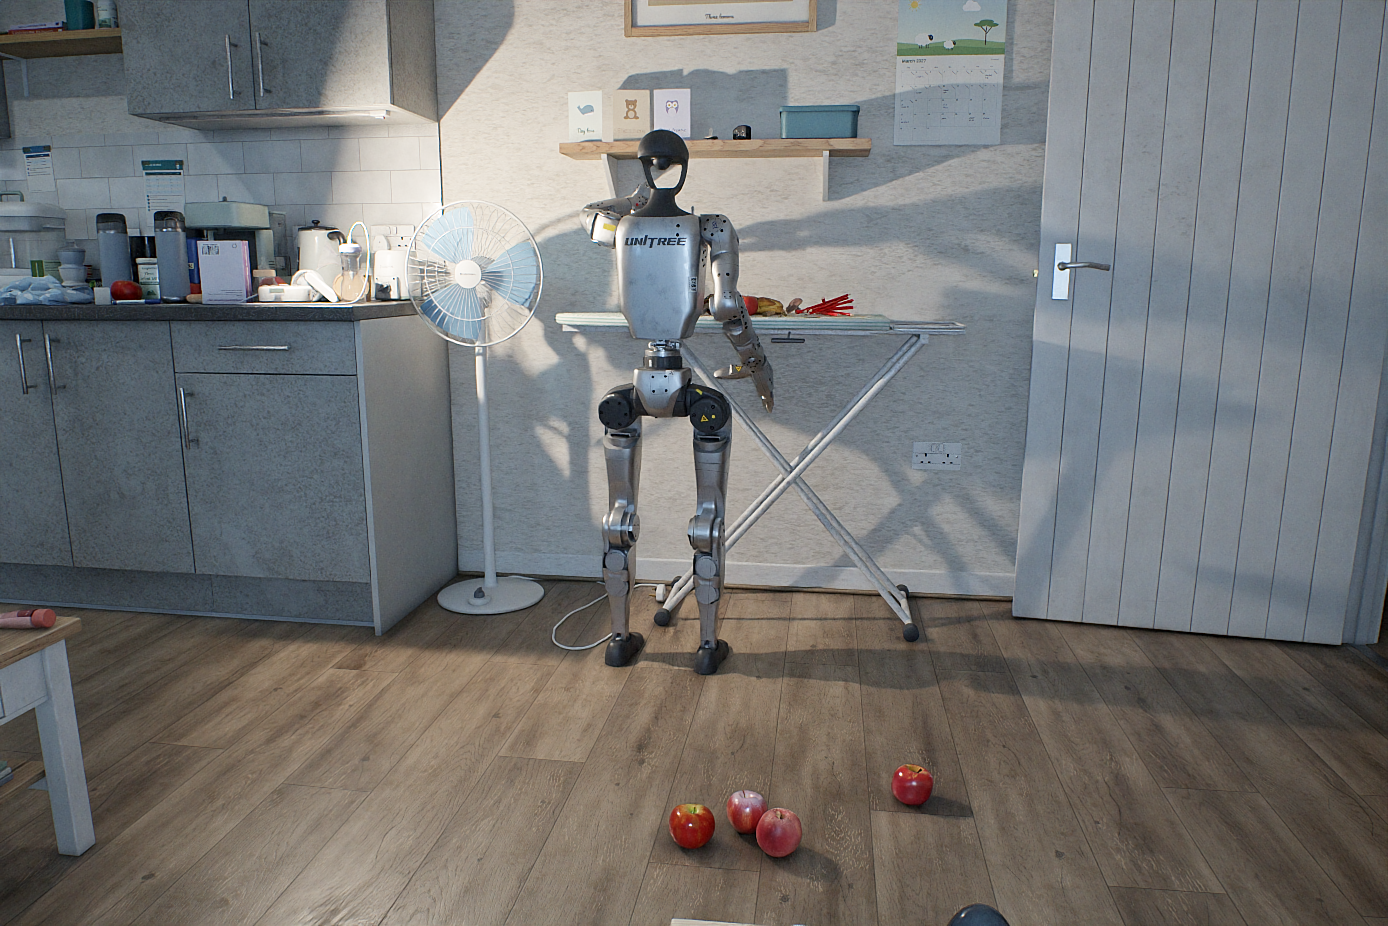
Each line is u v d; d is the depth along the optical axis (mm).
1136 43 2413
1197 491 2583
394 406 2677
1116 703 2231
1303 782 1869
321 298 2812
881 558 2995
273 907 1490
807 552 3024
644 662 2469
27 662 1506
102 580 2809
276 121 2855
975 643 2602
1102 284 2548
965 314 2811
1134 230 2501
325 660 2466
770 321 2499
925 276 2805
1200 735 2070
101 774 1883
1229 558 2593
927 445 2895
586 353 2993
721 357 2937
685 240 2186
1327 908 1487
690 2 2729
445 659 2480
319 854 1632
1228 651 2541
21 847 1632
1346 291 2391
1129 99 2443
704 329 2668
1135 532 2648
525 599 2891
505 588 2941
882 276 2822
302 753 1981
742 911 1494
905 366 2866
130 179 3076
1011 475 2887
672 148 2161
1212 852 1642
